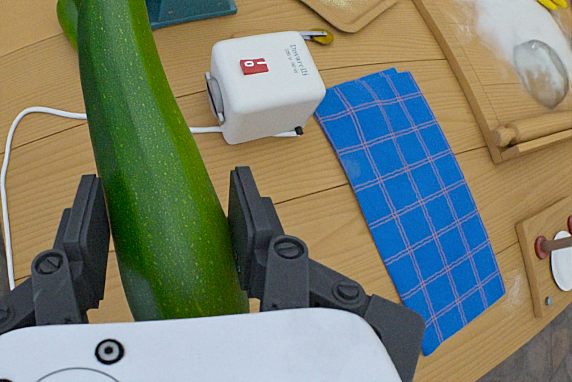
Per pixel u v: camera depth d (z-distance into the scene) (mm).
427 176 495
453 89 541
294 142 473
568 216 519
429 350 438
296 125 448
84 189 122
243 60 366
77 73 447
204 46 481
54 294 89
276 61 377
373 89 501
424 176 494
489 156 528
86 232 107
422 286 462
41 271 97
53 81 440
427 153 502
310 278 110
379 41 533
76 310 86
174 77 466
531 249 486
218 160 454
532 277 488
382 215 471
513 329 479
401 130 502
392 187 480
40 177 415
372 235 462
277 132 453
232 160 456
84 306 109
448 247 480
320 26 519
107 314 401
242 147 461
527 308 491
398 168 484
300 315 84
